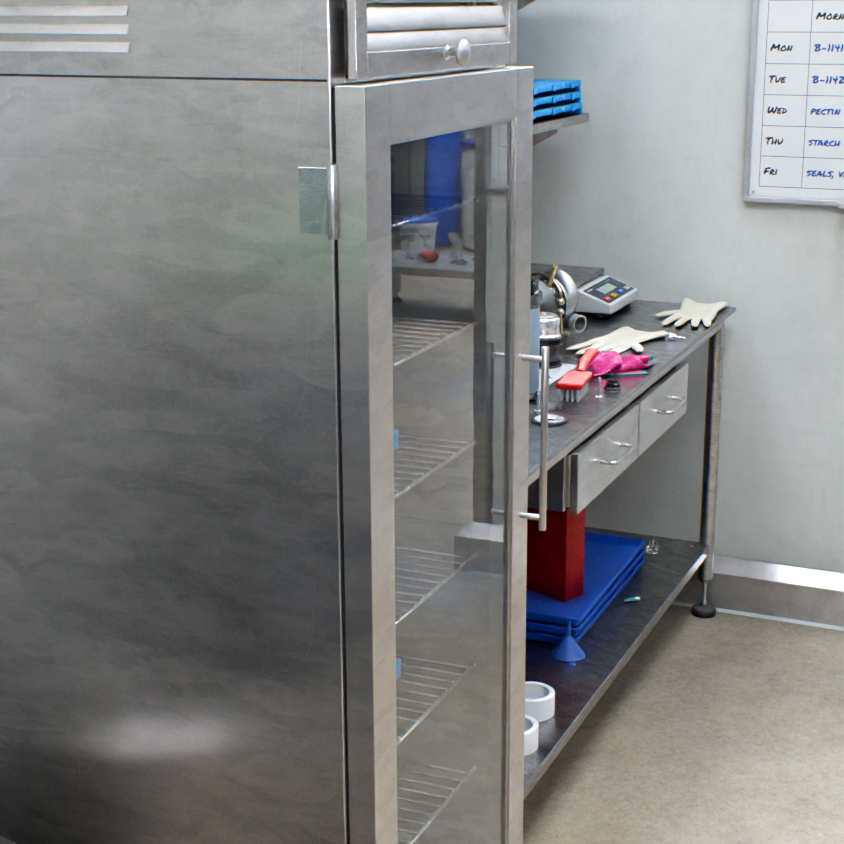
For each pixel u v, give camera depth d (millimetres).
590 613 3738
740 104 4120
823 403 4229
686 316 4051
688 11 4116
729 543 4441
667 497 4484
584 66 4268
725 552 4453
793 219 4138
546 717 3293
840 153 4035
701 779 3489
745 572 4403
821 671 4046
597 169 4326
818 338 4190
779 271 4188
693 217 4248
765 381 4280
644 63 4198
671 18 4139
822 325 4177
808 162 4074
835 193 4065
